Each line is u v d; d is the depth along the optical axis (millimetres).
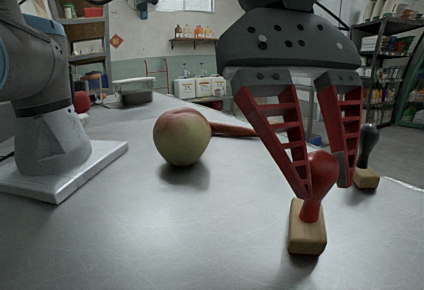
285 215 199
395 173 1847
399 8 2548
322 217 162
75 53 1677
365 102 2962
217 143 393
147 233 185
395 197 200
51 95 251
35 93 222
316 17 144
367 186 217
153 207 222
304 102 3991
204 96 4034
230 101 4510
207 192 247
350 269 128
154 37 3589
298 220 163
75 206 219
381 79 2876
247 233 181
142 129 499
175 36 3531
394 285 117
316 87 163
